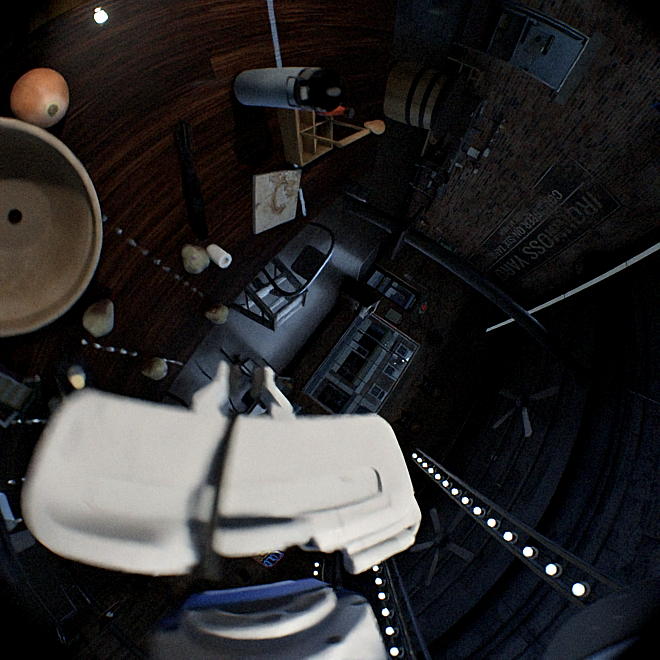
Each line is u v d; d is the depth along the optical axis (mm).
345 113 383
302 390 6011
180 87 176
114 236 257
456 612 1039
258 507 65
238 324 2421
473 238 5368
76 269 173
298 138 427
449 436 5440
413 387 5929
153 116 181
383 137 2332
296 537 52
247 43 181
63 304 157
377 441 118
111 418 57
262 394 136
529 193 3156
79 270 177
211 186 392
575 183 2174
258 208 558
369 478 96
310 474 85
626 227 1746
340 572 2952
